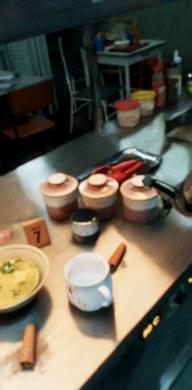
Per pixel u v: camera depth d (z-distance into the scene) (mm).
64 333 658
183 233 863
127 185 911
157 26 4594
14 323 688
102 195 886
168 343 1133
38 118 2978
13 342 652
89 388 594
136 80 5238
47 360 615
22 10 569
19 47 3804
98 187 906
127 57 3367
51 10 602
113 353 620
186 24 4311
